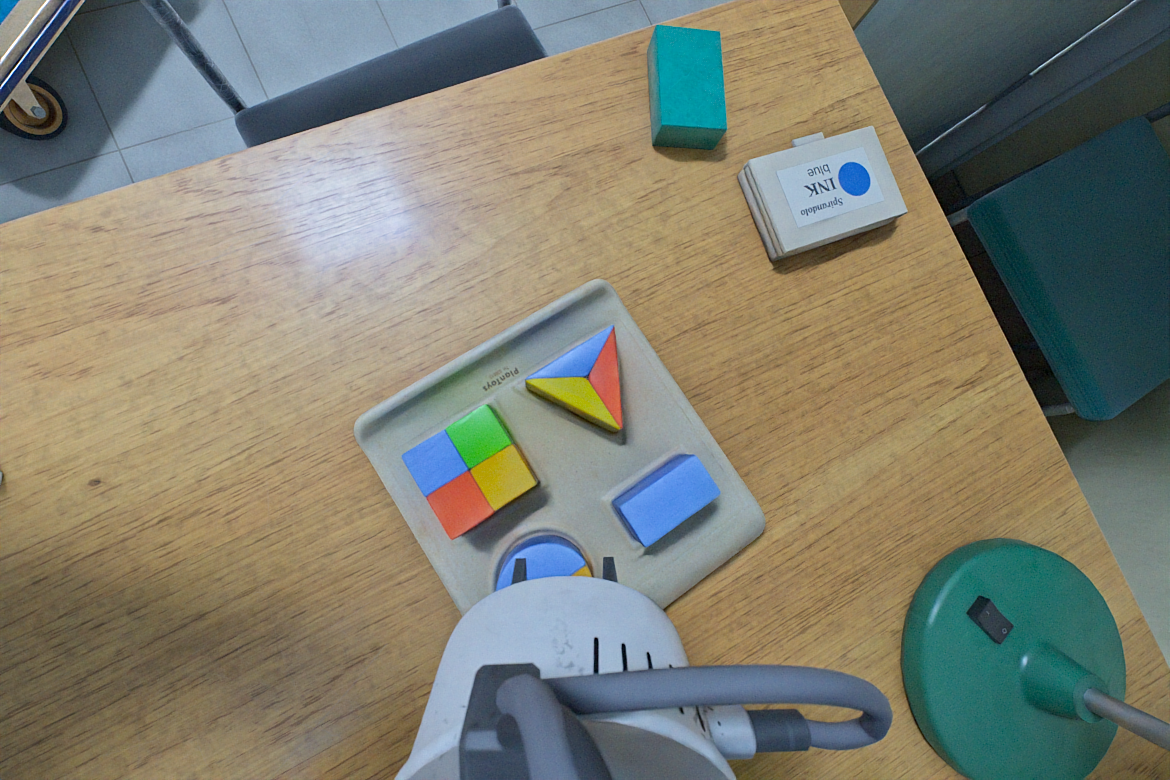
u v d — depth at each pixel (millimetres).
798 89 301
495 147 264
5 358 216
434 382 226
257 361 233
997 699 254
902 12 403
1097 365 665
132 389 223
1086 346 666
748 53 297
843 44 310
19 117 835
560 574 205
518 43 575
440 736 79
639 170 277
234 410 229
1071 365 672
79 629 209
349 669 225
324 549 229
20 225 222
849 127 304
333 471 233
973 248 1150
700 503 217
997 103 983
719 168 285
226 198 238
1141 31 767
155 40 944
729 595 259
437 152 258
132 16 942
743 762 250
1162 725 210
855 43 312
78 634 209
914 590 277
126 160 912
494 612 119
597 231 268
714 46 270
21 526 210
